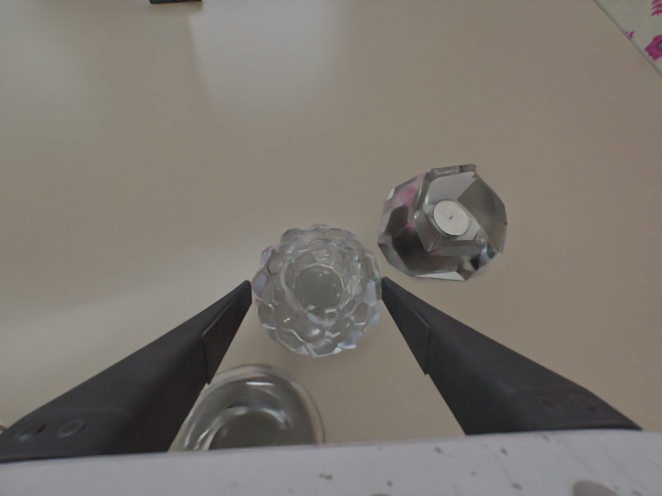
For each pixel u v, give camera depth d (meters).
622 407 0.256
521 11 0.449
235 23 0.334
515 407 0.067
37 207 0.228
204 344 0.108
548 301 0.280
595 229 0.322
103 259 0.223
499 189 0.317
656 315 0.296
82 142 0.253
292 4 0.362
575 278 0.295
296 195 0.272
